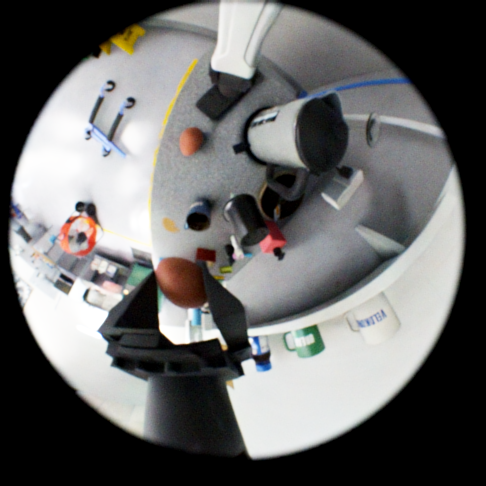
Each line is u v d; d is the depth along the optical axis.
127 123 0.485
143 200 1.100
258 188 0.366
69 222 0.463
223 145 0.257
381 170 0.144
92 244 0.915
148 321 0.062
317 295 0.275
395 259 0.058
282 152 0.148
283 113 0.101
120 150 0.596
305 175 0.147
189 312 2.067
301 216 0.437
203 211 0.295
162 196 0.322
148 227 1.383
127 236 1.401
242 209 0.276
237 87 0.099
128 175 0.841
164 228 0.411
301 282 0.348
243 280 0.683
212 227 0.452
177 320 1.921
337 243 0.272
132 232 1.374
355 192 0.235
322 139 0.093
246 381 0.285
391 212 0.125
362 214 0.209
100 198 0.851
